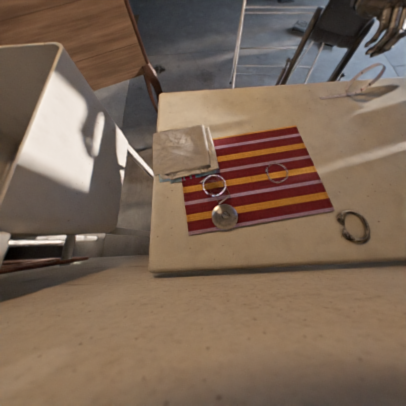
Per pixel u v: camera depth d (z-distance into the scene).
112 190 0.533
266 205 0.356
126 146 0.653
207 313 0.160
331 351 0.100
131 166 1.256
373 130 0.417
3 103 0.491
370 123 0.425
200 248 0.333
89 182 0.422
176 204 0.367
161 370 0.092
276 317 0.145
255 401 0.072
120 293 0.242
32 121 0.282
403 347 0.100
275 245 0.330
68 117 0.361
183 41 1.772
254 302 0.181
